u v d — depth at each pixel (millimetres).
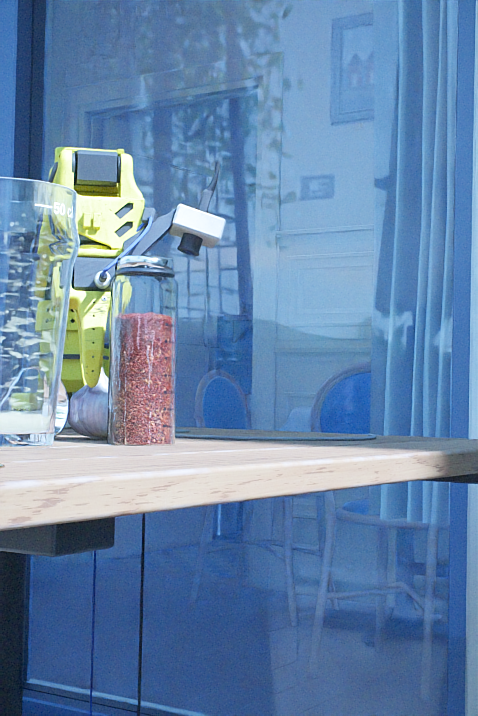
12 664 857
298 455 650
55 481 433
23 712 1555
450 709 1223
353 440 905
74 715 1506
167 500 493
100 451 646
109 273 806
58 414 811
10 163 1611
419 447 803
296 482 588
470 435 1129
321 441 876
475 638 1116
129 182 834
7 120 1617
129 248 771
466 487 1223
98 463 532
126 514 470
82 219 821
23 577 870
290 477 583
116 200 828
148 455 627
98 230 823
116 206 827
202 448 711
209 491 520
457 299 1237
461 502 1226
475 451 803
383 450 741
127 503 469
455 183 1246
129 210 832
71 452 628
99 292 801
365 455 668
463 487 1225
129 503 471
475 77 1144
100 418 788
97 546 480
